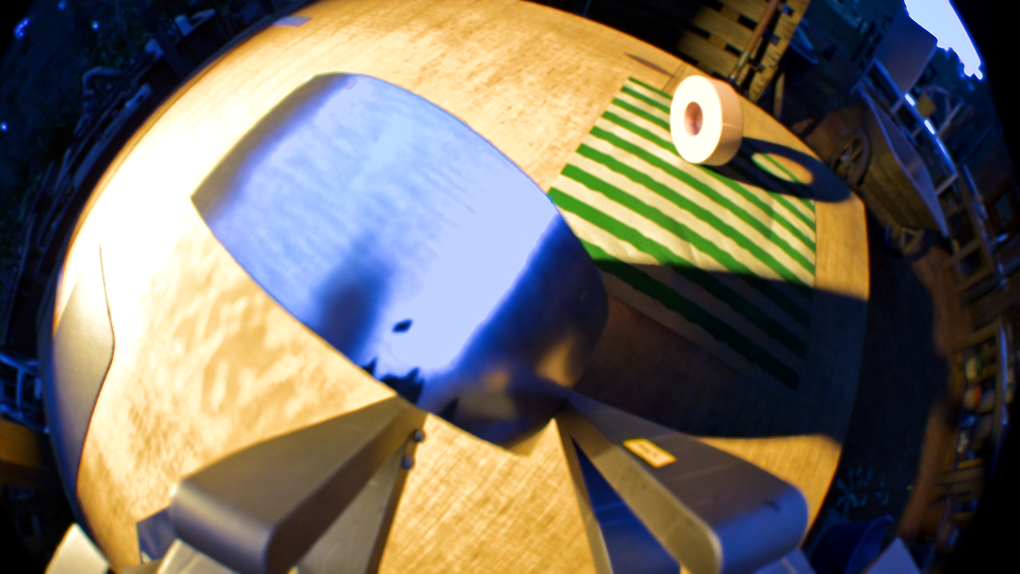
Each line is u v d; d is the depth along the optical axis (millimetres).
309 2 422
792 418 149
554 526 140
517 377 59
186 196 237
